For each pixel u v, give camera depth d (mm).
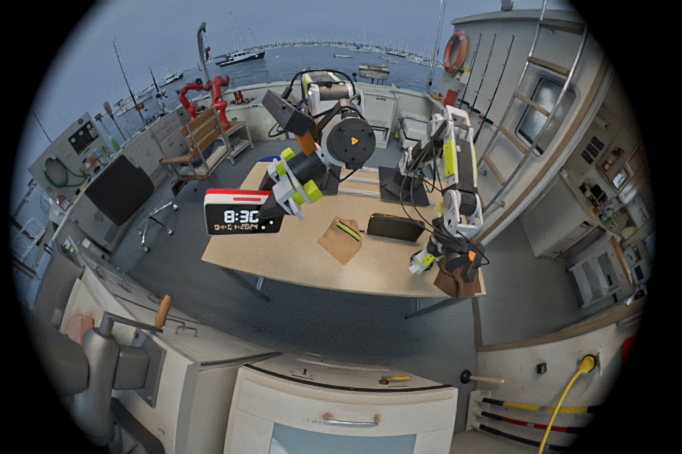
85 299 238
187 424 169
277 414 309
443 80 1778
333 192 727
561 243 1033
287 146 2414
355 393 378
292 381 411
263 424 284
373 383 498
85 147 771
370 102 1895
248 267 551
